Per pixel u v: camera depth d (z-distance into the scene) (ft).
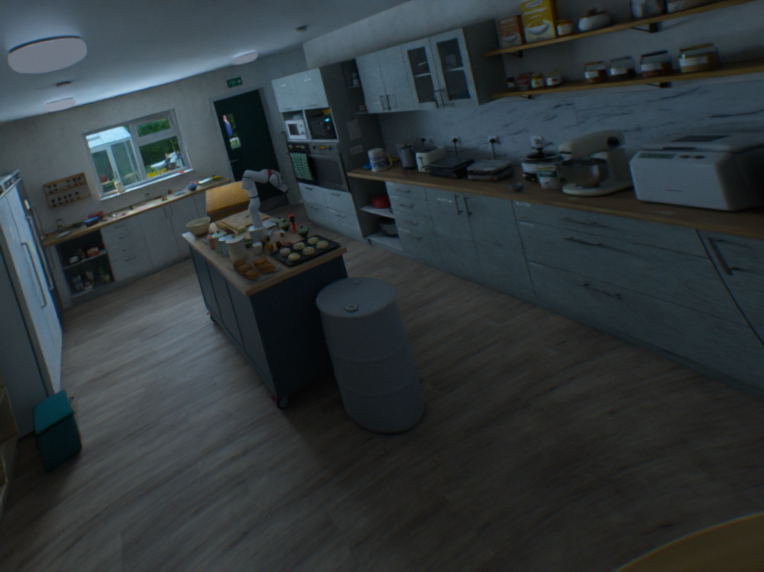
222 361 12.058
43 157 19.965
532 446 7.885
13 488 10.021
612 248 8.967
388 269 14.531
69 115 20.316
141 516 8.360
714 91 8.862
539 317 10.624
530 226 10.241
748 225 7.719
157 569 7.544
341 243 17.518
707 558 1.111
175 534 7.881
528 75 11.003
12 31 4.569
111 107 20.922
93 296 19.045
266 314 9.388
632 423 8.195
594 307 9.659
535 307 10.980
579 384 8.842
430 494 7.425
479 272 12.001
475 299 11.800
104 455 9.970
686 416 8.348
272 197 24.356
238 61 16.460
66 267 18.597
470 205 11.602
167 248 19.885
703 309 8.392
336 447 8.512
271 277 9.405
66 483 9.605
